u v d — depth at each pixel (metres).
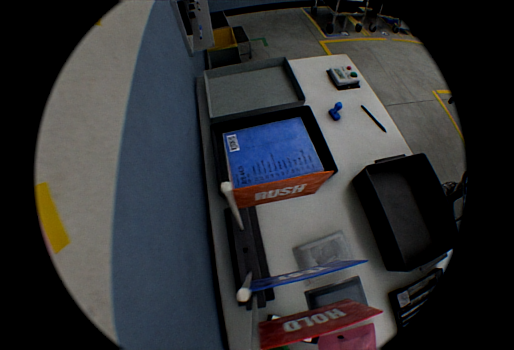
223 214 0.541
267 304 0.442
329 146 0.612
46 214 0.107
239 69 0.765
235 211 0.278
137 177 0.248
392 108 1.736
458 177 1.395
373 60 2.053
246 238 0.444
